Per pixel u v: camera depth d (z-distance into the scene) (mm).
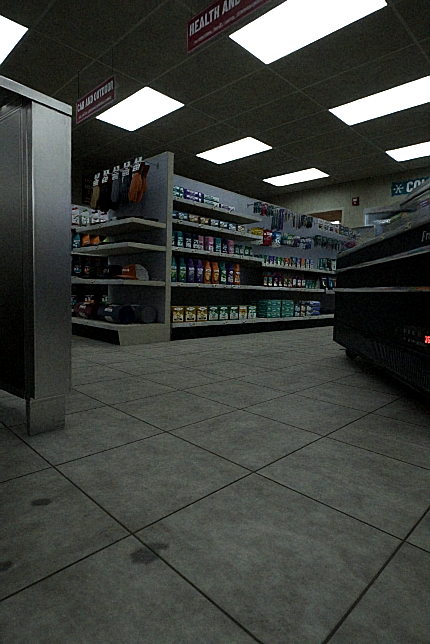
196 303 3625
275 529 644
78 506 694
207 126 5259
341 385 1679
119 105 4725
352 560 575
